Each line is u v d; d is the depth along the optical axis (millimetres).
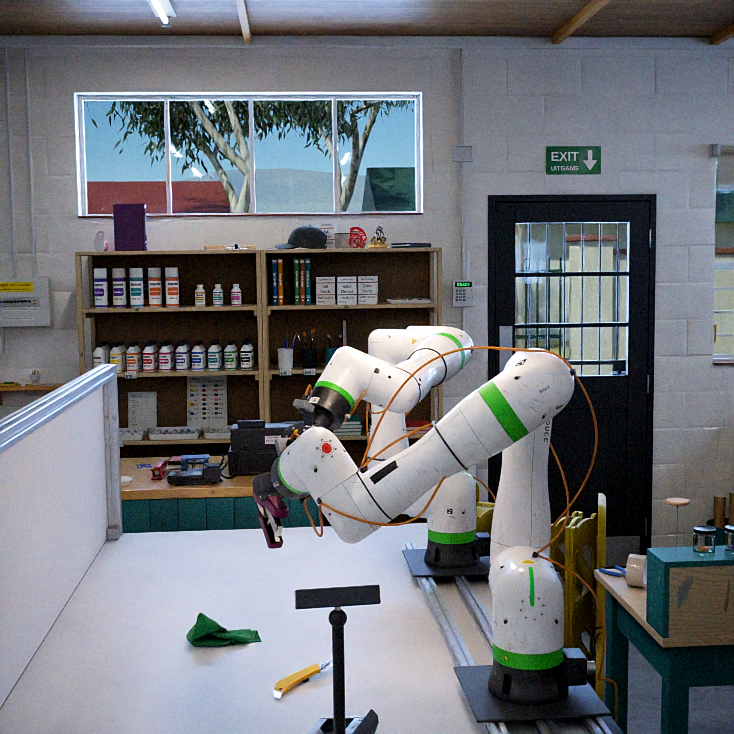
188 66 5227
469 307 5452
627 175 5444
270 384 5398
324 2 4576
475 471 5391
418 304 5065
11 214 5214
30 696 2052
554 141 5398
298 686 2087
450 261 5419
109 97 5309
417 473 1899
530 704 1898
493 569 2034
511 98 5360
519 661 1906
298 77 5272
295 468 1946
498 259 5437
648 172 5452
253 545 3156
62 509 2604
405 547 3112
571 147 5400
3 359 5306
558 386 1855
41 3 4521
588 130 5405
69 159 5229
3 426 2012
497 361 5491
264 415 5371
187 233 5308
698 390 5587
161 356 5054
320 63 5274
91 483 3006
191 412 5347
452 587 2719
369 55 5286
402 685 2086
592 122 5402
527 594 1888
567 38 5302
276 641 2341
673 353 5556
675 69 5406
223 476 3696
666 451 5605
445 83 5330
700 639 2575
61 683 2115
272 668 2183
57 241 5265
